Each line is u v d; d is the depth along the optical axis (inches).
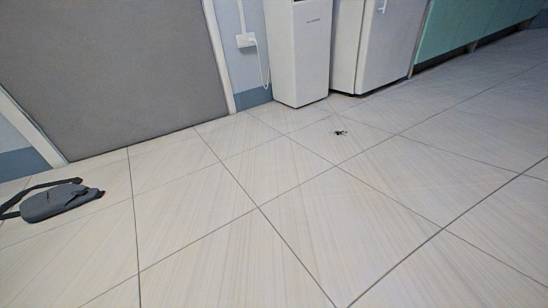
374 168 36.82
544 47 72.73
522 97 50.13
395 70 63.59
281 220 30.09
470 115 46.98
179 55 52.71
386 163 37.54
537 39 80.07
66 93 46.25
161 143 54.73
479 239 25.42
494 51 78.04
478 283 22.07
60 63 44.31
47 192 40.27
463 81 61.83
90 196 38.80
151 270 26.75
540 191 30.03
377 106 56.72
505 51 76.13
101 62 46.75
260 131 53.64
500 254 24.07
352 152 41.38
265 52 63.02
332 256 25.13
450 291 21.63
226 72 59.07
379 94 63.12
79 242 32.04
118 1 44.72
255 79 64.72
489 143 38.81
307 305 21.61
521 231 25.92
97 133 51.13
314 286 22.86
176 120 58.15
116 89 49.53
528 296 21.24
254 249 27.04
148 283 25.53
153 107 54.31
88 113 48.98
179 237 30.05
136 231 32.15
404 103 55.97
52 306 25.53
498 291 21.54
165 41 50.39
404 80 69.38
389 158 38.56
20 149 46.68
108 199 38.99
